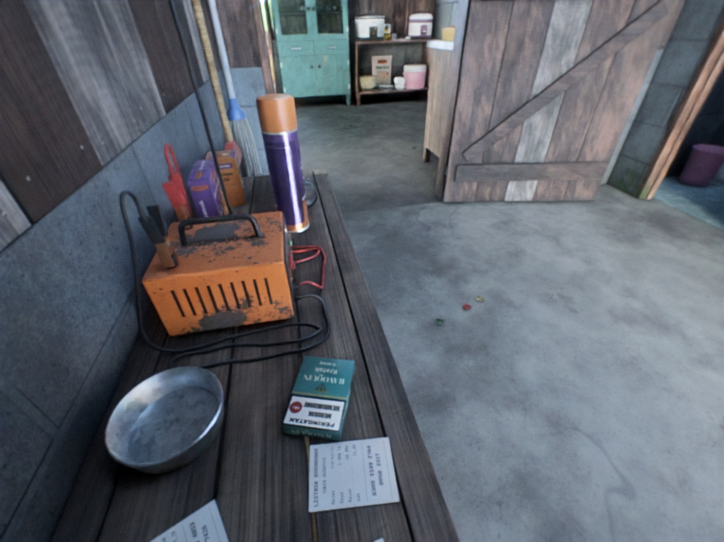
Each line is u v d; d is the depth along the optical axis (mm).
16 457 268
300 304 515
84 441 344
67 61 403
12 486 261
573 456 864
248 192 866
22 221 306
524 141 1841
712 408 961
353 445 339
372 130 3529
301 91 4395
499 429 925
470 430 924
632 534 731
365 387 395
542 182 1979
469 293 1389
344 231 693
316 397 366
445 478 829
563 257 1583
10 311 280
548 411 964
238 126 1291
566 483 814
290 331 470
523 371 1076
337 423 342
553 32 1552
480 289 1408
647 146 1975
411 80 4604
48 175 345
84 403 351
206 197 626
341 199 2158
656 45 1578
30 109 333
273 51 4421
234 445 344
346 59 4287
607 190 2184
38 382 298
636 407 969
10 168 300
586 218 1886
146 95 621
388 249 1671
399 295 1388
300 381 383
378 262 1582
